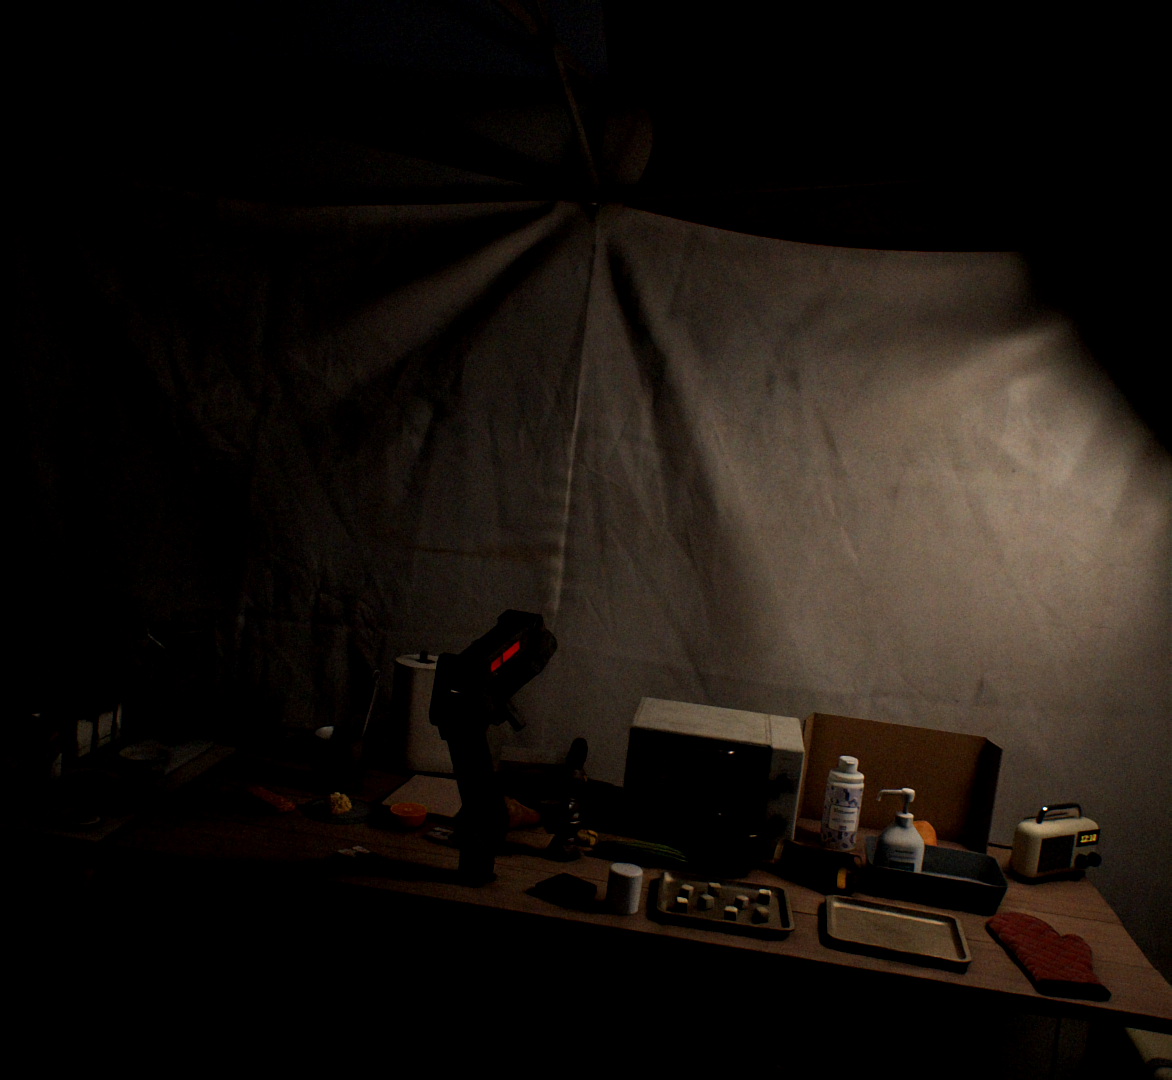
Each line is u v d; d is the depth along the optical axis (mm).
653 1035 203
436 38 2561
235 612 2863
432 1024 199
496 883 2064
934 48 2351
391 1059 187
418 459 2755
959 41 2322
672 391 2656
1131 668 2585
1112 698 2596
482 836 2053
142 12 2633
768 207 2656
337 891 2004
